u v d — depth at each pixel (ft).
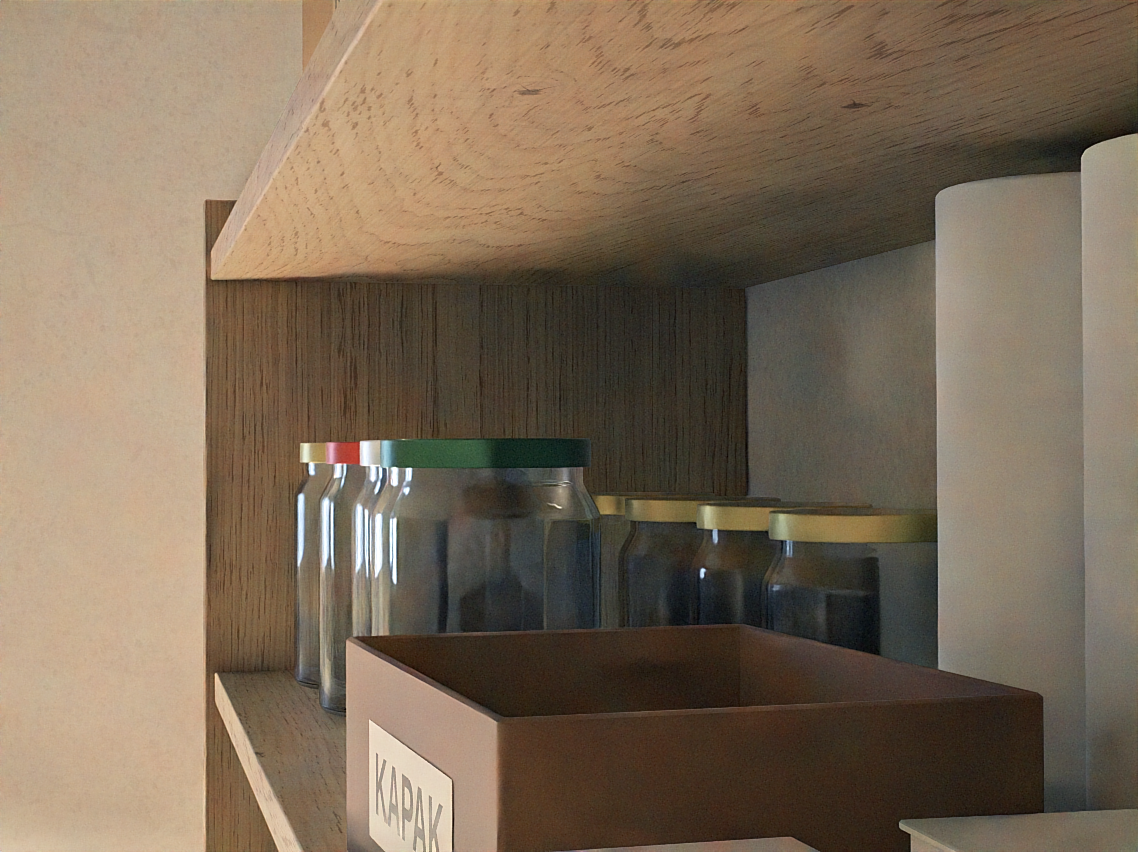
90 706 5.415
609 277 3.660
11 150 5.389
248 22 5.554
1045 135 2.013
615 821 1.425
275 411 3.706
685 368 3.907
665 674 2.122
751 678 2.112
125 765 5.436
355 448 3.019
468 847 1.490
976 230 2.064
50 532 5.397
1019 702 1.525
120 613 5.439
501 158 2.158
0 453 5.368
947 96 1.788
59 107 5.422
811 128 1.964
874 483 3.296
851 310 3.398
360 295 3.749
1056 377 2.005
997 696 1.522
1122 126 1.959
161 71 5.492
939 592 2.150
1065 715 1.997
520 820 1.403
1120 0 1.406
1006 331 2.033
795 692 1.995
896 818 1.492
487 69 1.652
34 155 5.404
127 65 5.470
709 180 2.341
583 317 3.857
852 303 3.394
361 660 1.933
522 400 3.824
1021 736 1.525
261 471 3.697
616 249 3.147
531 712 2.076
